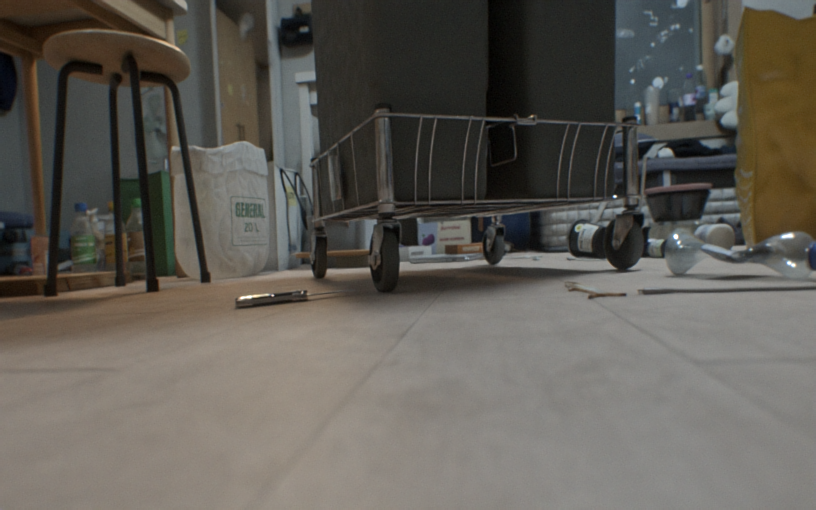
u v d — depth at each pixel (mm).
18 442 220
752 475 156
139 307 773
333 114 998
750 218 1062
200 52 3384
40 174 1717
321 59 1066
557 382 264
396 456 184
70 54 1102
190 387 295
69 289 1252
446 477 166
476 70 840
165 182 1789
